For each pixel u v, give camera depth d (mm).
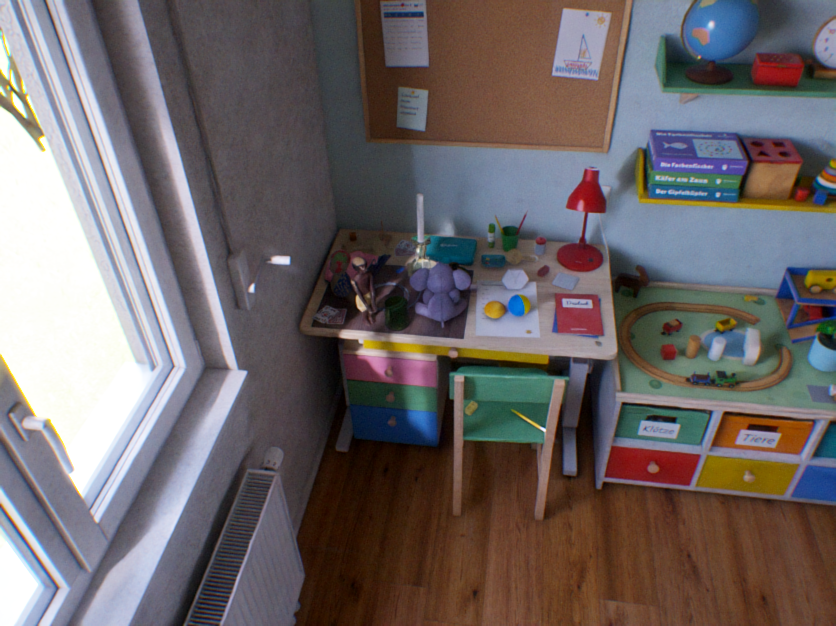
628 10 2133
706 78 2081
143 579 1440
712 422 2366
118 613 1386
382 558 2470
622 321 2591
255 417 2067
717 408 2284
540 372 2577
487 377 2124
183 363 1745
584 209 2254
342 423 2897
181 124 1487
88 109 1318
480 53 2290
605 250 2649
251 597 1782
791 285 2530
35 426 1147
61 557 1335
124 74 1387
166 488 1611
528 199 2625
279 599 2034
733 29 1942
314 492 2690
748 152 2250
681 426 2419
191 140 1537
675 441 2472
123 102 1428
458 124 2461
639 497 2631
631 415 2424
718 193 2274
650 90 2296
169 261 1666
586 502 2621
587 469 2735
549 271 2559
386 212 2758
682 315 2624
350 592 2377
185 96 1495
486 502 2633
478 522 2569
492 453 2807
